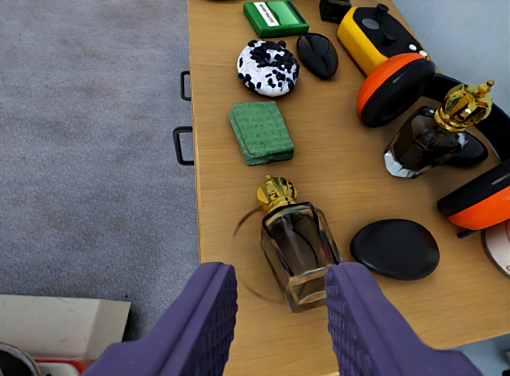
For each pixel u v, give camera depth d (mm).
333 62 363
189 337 51
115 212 788
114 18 1202
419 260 238
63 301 531
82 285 685
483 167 343
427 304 243
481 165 344
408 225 255
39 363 434
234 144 291
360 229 252
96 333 521
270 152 270
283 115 325
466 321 242
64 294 668
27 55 1013
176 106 1021
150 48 1150
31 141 849
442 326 236
